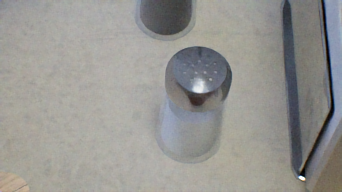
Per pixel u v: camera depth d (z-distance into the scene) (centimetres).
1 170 54.7
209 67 49.1
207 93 48.6
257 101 58.3
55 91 57.8
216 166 55.7
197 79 48.7
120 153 55.8
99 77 58.5
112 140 56.2
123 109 57.4
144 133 56.6
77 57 59.2
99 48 59.6
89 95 57.8
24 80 58.1
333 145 48.5
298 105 56.0
